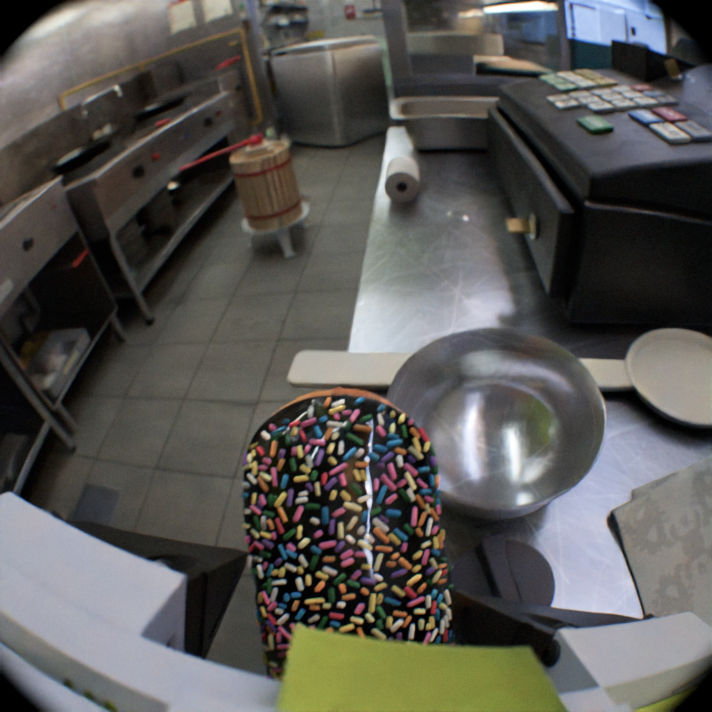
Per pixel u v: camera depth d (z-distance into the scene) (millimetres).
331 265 1977
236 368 1583
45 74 1443
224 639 893
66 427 1488
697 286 249
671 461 210
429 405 245
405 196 476
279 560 103
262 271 2033
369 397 135
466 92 1291
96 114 1892
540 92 378
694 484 186
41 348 1519
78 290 1665
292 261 2054
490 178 512
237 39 2366
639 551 176
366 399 130
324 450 112
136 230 1872
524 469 227
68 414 1422
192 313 1882
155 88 2298
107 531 77
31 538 50
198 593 72
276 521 106
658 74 301
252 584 1004
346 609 96
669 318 276
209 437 1371
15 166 1378
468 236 410
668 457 212
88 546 57
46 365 1458
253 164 1771
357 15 5685
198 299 1955
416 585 101
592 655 51
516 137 367
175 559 80
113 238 1545
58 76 1555
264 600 103
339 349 1576
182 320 1857
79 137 1803
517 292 340
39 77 1406
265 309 1811
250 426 1383
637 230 232
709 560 154
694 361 253
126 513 1186
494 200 464
